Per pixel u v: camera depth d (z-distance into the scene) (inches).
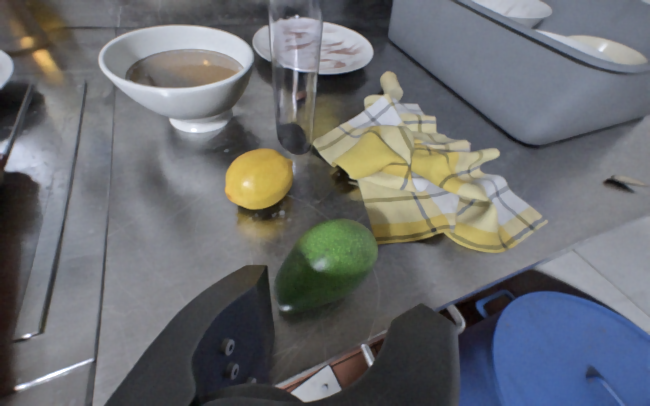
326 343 7.42
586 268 26.36
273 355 7.12
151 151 11.36
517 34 12.60
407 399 2.84
